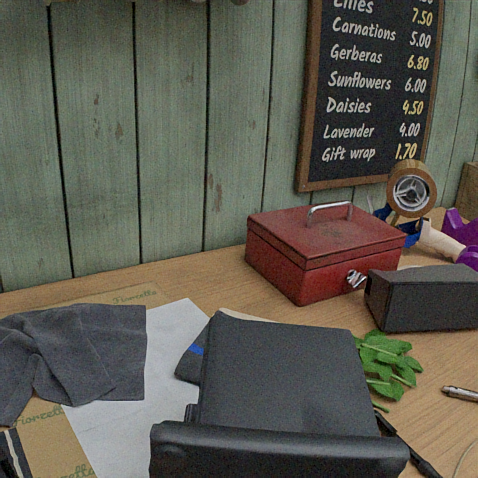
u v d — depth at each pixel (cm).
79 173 65.4
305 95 70.9
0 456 41.4
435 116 85.9
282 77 69.0
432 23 71.2
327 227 68.2
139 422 47.1
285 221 70.1
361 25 66.7
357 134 78.2
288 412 20.5
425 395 47.8
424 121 83.1
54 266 71.7
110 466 42.2
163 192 72.2
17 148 60.3
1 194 62.7
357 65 70.6
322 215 72.3
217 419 20.3
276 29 64.2
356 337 56.8
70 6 52.7
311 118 73.0
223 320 26.8
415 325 56.9
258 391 21.7
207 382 22.4
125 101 62.3
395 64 73.2
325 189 84.2
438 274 57.6
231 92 67.3
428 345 55.7
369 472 15.9
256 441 16.5
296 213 73.0
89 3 53.4
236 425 19.9
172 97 64.6
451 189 100.3
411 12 68.4
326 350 24.2
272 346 24.7
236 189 76.8
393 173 72.7
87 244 71.8
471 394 45.5
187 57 62.1
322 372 22.7
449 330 58.2
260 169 76.5
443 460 39.4
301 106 73.0
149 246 76.3
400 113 79.6
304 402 21.0
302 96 72.1
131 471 41.6
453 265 61.1
